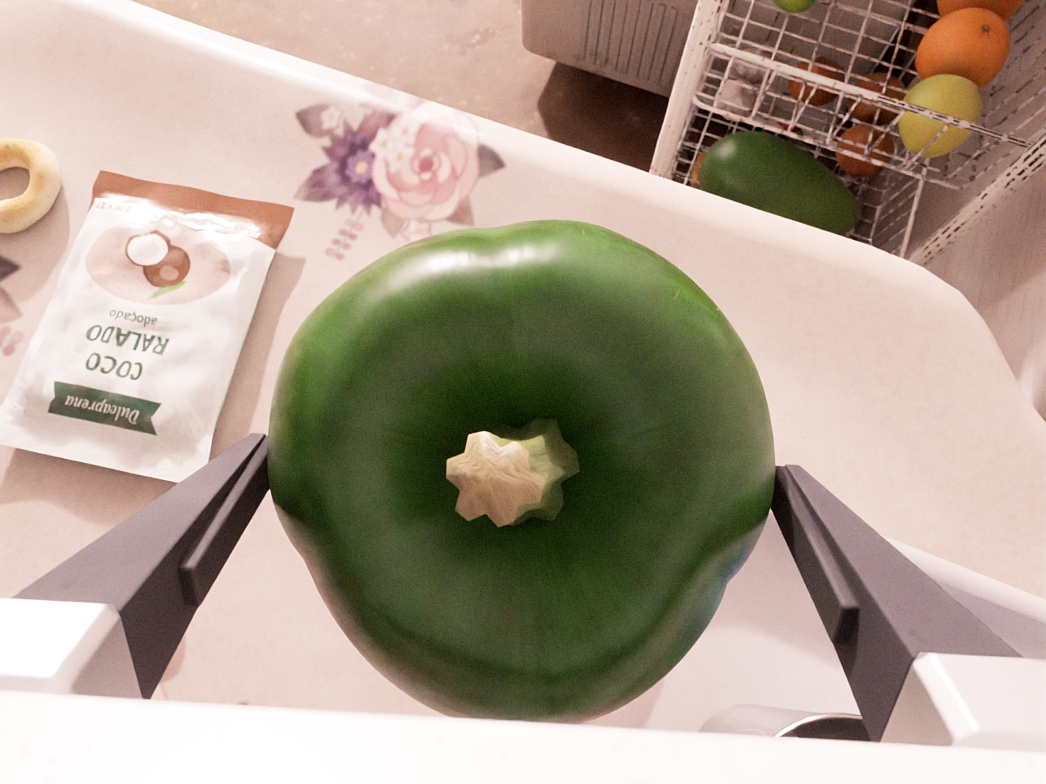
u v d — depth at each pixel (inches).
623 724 13.28
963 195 34.38
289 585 14.09
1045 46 31.47
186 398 14.42
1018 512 14.43
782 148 33.32
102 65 17.29
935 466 14.71
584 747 2.17
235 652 13.74
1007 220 28.96
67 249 16.18
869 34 41.35
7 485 14.65
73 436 14.54
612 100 54.78
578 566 4.04
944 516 14.47
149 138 16.95
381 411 3.82
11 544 14.31
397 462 3.89
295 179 16.61
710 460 3.95
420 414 3.92
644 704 13.38
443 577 3.89
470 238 4.11
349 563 3.80
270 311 15.75
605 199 16.05
